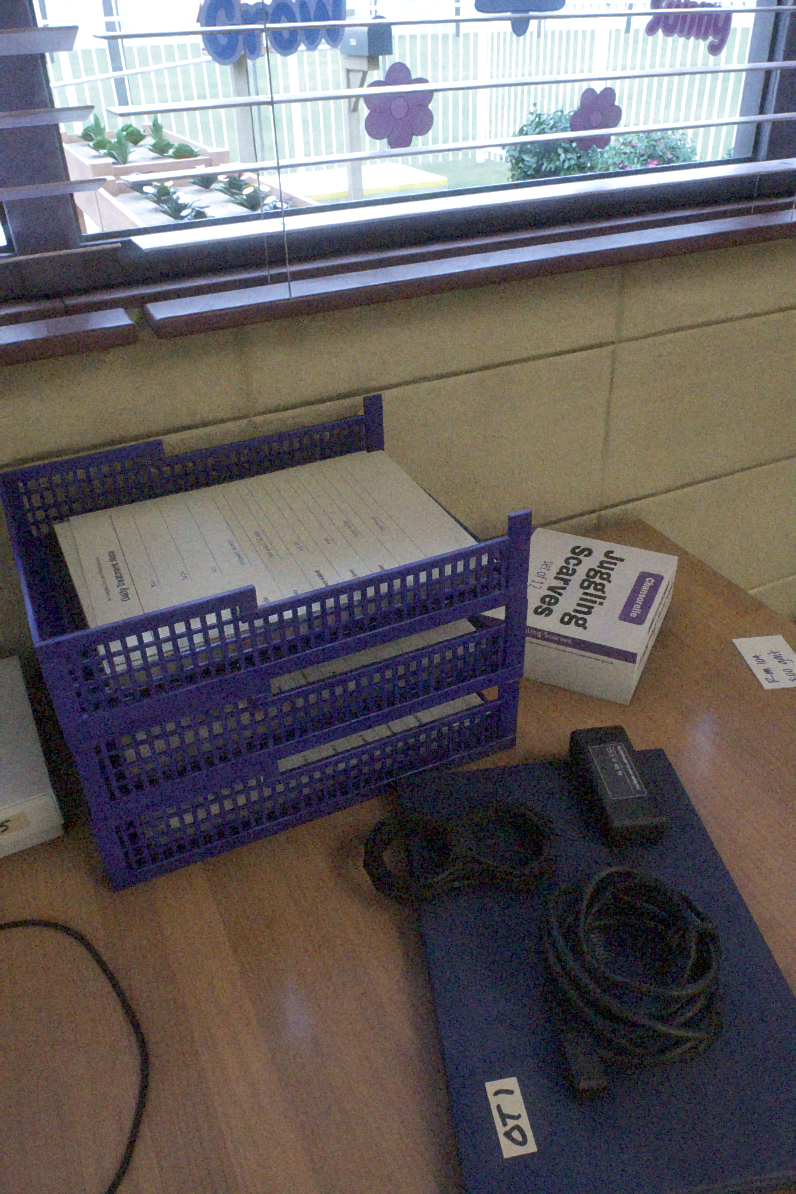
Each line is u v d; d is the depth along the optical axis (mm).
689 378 1004
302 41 702
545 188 785
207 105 604
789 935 585
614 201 882
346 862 646
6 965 583
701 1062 493
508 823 642
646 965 545
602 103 839
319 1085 513
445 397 876
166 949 590
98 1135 492
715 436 1070
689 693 790
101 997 562
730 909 576
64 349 643
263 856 653
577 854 617
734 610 893
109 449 755
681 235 838
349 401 832
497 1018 519
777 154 931
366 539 676
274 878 636
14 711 718
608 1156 454
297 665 591
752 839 652
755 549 1219
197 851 643
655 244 820
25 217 663
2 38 543
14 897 628
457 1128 469
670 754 727
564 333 898
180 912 614
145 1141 489
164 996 562
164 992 564
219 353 755
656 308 933
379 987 563
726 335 995
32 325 658
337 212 722
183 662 574
